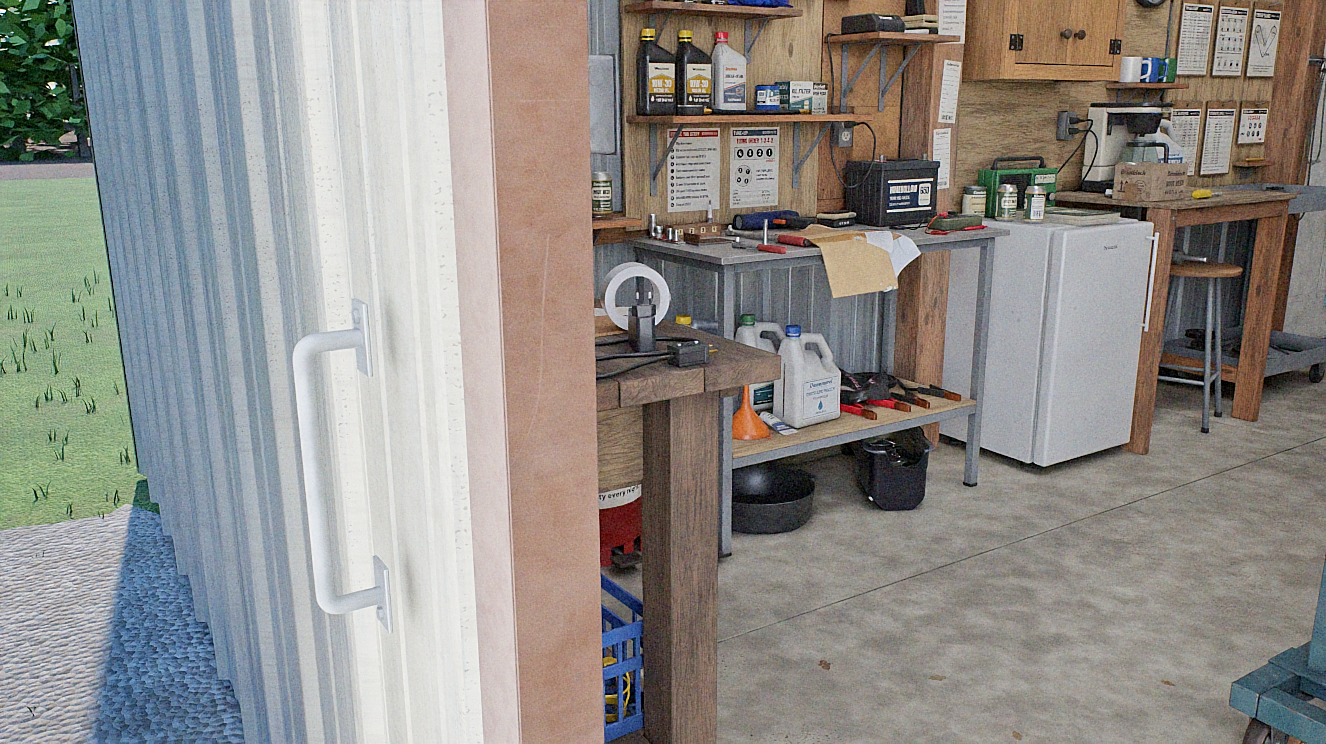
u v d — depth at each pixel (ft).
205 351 5.725
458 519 2.359
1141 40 13.445
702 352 4.774
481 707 2.328
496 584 2.134
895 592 8.637
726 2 9.884
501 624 2.142
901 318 11.907
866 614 8.263
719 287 8.753
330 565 2.792
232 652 6.820
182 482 7.711
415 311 2.553
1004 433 11.639
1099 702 7.022
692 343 4.807
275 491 4.609
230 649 6.844
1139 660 7.554
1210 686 7.210
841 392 10.536
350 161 2.876
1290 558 9.250
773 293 11.179
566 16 1.868
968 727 6.746
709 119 9.086
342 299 3.085
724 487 9.147
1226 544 9.554
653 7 8.924
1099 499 10.669
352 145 2.838
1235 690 6.055
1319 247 17.149
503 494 2.030
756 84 10.271
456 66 1.932
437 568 2.708
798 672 7.416
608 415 5.001
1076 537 9.726
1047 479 11.252
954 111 11.276
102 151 9.583
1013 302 11.281
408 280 2.554
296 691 4.869
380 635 3.346
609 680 6.081
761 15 9.689
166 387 7.530
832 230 9.955
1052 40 11.212
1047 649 7.714
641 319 4.923
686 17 9.680
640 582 8.844
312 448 2.693
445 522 2.399
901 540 9.679
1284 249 15.711
